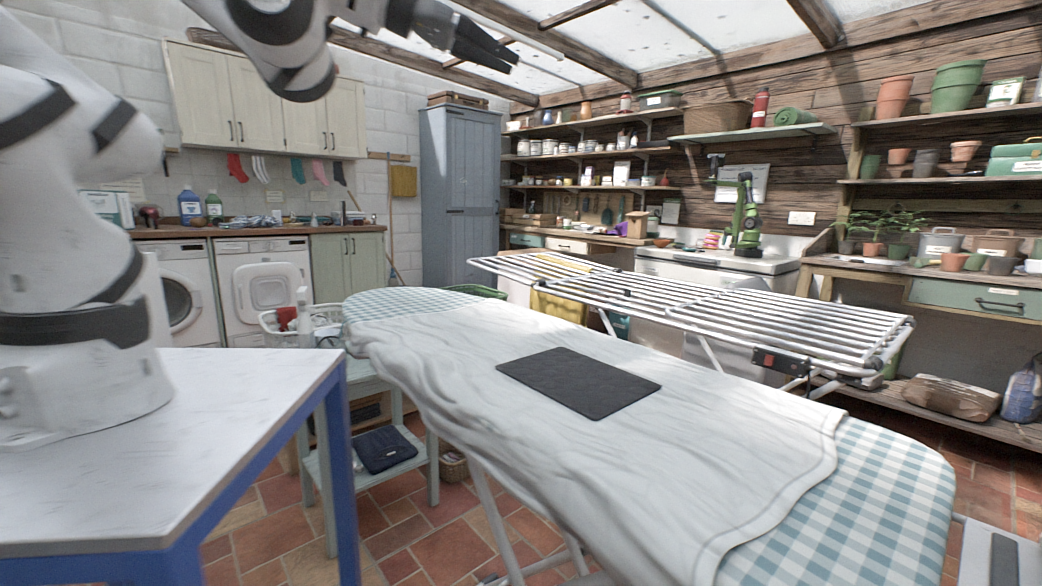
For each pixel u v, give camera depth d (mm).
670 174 3475
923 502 384
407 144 4117
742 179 2676
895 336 993
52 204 428
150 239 2637
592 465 409
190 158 3055
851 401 2569
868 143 2501
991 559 340
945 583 1357
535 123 4581
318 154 3329
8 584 345
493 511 744
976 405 1938
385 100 3891
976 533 372
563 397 553
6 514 361
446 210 3968
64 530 345
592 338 799
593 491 381
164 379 552
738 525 344
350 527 803
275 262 3025
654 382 606
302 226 3186
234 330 2966
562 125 3998
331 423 749
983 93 2159
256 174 3120
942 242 2161
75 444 456
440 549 1408
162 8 2834
